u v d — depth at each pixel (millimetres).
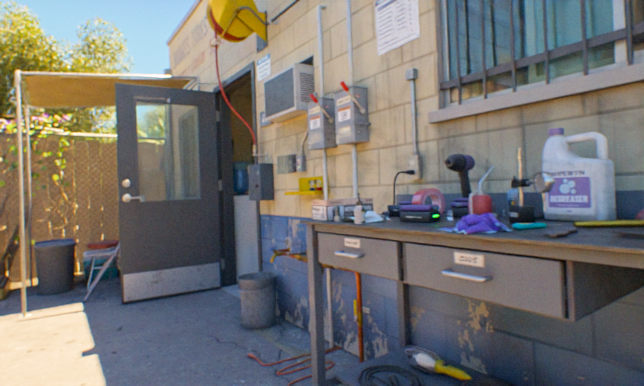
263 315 2845
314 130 2447
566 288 856
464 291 1035
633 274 1054
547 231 921
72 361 2407
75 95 4255
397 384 1511
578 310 851
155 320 3140
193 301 3657
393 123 2037
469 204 1315
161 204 3828
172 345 2603
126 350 2548
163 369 2248
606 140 1146
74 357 2467
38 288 4165
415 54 1904
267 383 2036
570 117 1345
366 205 1670
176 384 2063
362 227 1324
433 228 1154
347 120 2173
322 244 1576
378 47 2108
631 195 1191
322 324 1630
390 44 2034
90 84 3949
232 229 4247
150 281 3755
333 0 2437
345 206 1612
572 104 1337
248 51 3482
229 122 4267
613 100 1241
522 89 1517
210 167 4083
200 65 4590
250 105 6374
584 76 1278
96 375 2204
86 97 4395
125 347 2599
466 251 1027
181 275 3901
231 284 4220
